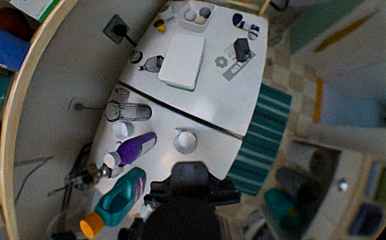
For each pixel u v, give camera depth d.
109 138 0.473
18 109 0.094
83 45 0.365
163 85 0.483
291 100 1.100
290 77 1.177
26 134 0.210
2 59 0.068
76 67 0.370
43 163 0.255
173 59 0.370
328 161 0.520
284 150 0.970
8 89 0.102
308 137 0.912
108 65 0.536
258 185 0.924
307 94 1.053
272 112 1.134
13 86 0.096
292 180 0.640
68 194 0.377
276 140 1.031
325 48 0.721
